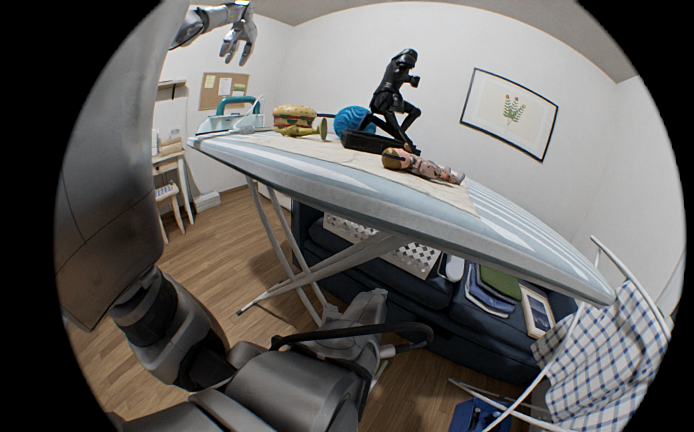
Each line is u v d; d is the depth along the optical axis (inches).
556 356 8.11
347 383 2.46
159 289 3.38
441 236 3.69
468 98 34.91
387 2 24.19
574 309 20.72
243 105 54.42
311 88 56.01
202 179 55.92
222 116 14.54
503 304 23.47
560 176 29.54
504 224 4.04
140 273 2.06
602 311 5.30
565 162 26.90
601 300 3.17
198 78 27.74
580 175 24.85
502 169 39.54
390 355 4.78
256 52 39.88
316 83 53.99
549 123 24.96
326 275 12.93
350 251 16.84
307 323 34.40
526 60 18.82
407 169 5.80
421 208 3.54
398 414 21.72
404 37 32.24
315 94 56.64
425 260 27.40
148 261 2.29
